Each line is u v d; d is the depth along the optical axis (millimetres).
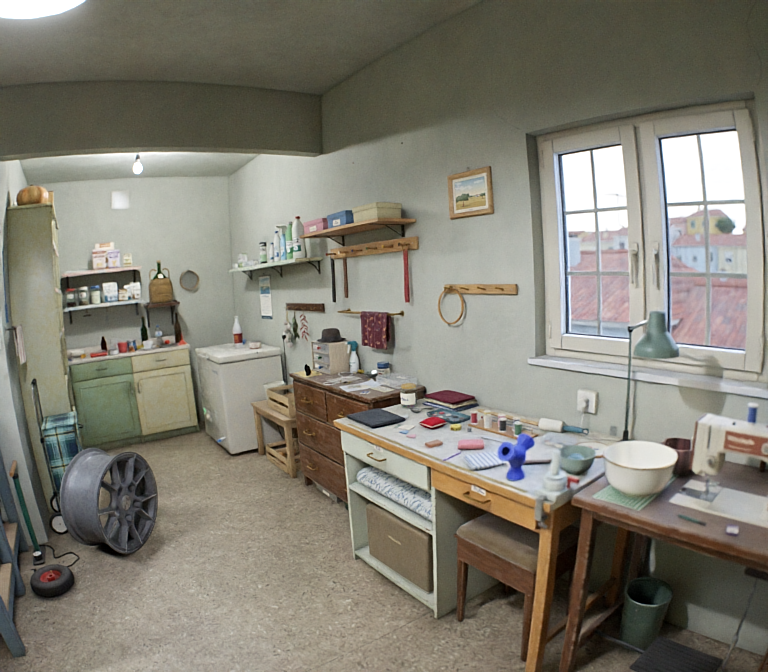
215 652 1633
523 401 2151
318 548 2486
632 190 1628
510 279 2118
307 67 2669
